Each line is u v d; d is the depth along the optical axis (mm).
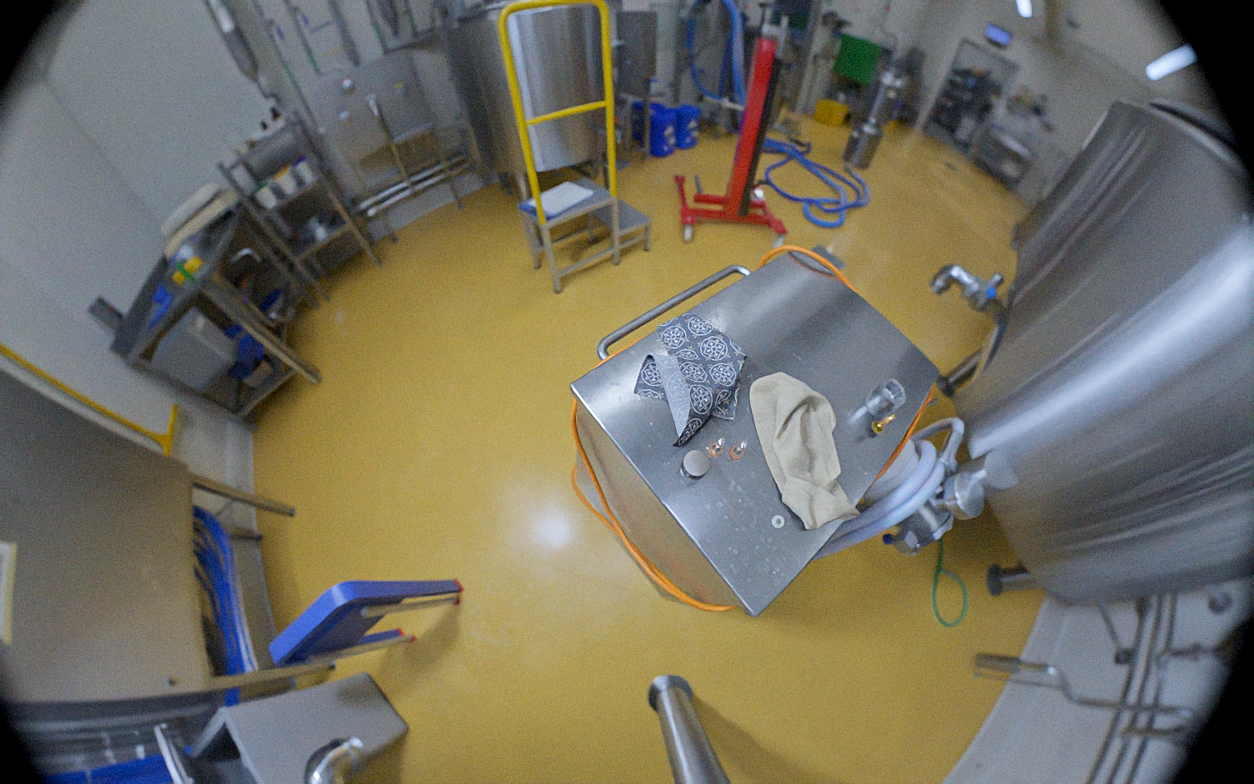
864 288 1704
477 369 1534
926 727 647
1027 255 425
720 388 411
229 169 912
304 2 712
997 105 2540
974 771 426
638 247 1897
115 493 362
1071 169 263
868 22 2429
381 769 703
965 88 3891
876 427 390
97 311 471
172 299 764
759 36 974
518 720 849
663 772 741
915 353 459
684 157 2545
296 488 1272
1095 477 259
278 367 1415
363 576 1088
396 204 2143
